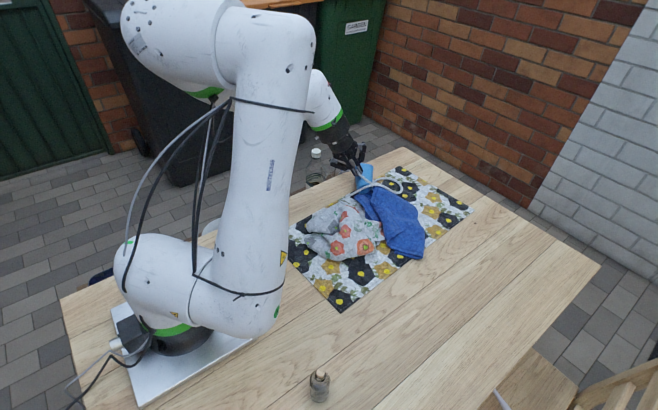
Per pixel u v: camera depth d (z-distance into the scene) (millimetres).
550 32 1744
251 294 538
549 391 965
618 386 842
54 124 2209
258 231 517
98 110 2295
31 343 1465
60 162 2328
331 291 861
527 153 2075
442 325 808
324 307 832
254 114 472
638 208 1739
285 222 550
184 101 1921
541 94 1888
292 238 989
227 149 2298
